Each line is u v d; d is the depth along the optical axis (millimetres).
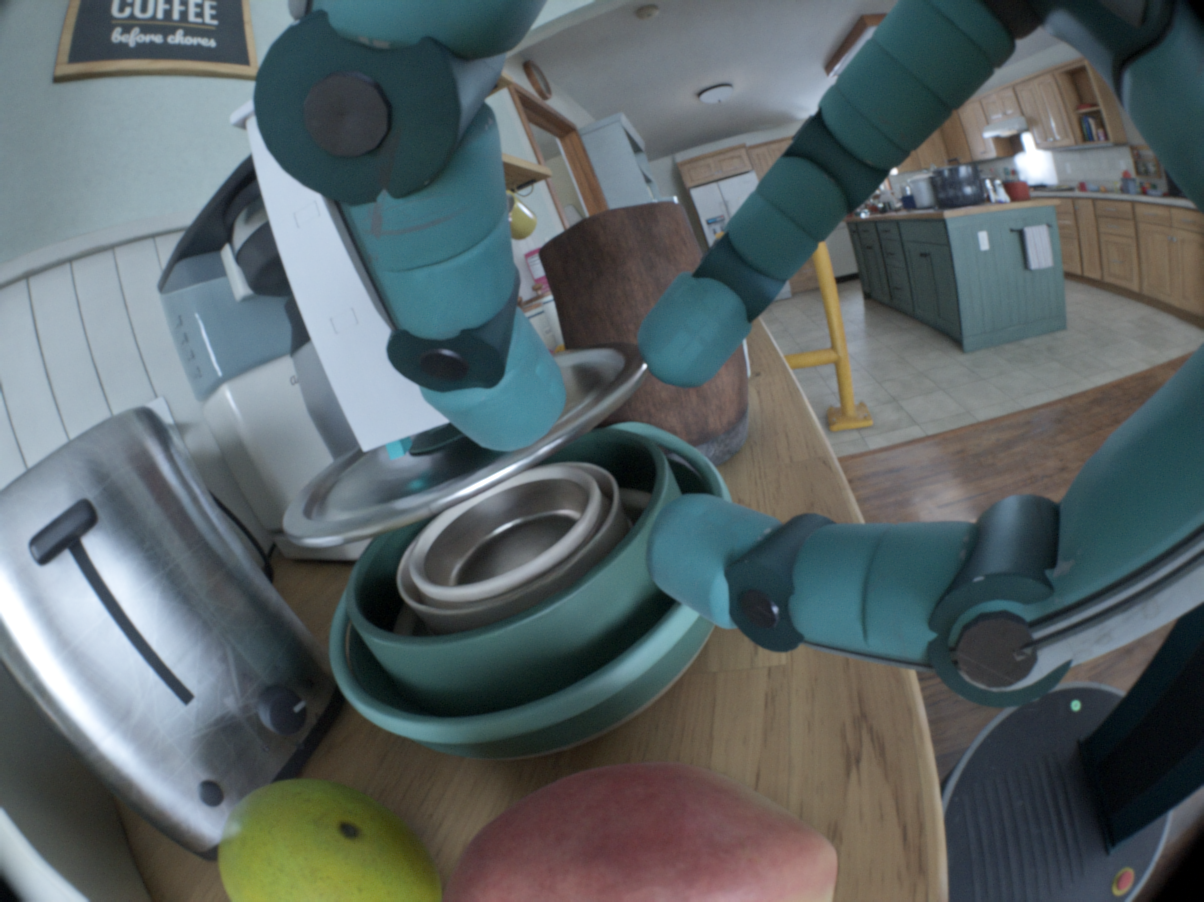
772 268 77
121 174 241
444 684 126
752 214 74
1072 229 1846
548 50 1758
